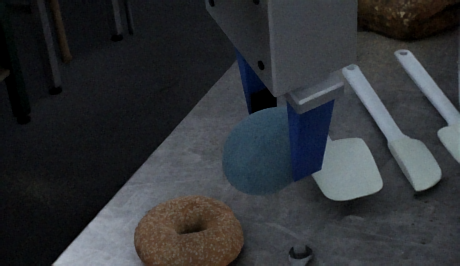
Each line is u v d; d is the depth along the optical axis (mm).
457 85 947
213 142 901
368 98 925
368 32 1073
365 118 910
